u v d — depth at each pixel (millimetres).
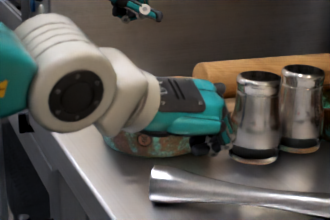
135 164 682
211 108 467
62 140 741
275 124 676
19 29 400
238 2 1011
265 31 1047
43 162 1063
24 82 365
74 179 683
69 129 396
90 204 632
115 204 593
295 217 575
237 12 1016
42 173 1082
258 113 669
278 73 857
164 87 455
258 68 848
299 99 700
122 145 702
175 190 579
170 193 580
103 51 435
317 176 661
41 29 392
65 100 380
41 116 380
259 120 670
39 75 367
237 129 681
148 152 695
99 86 388
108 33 943
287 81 704
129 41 960
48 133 783
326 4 1079
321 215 562
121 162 686
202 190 578
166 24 975
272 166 685
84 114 394
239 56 1042
